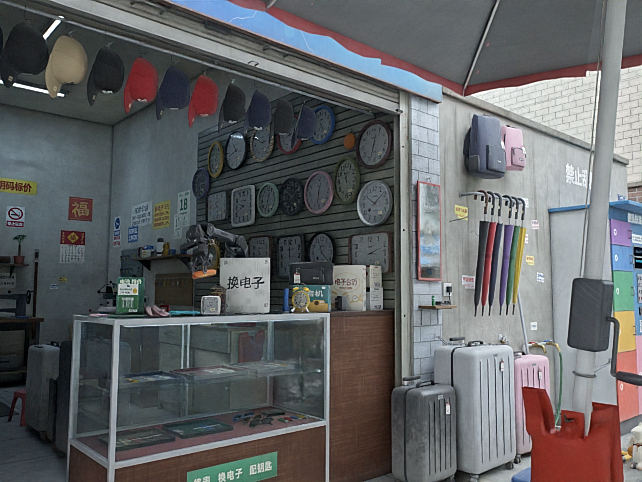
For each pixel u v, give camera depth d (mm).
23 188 6728
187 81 2665
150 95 2564
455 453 3114
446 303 3430
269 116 2977
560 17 2614
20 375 6579
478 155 3682
